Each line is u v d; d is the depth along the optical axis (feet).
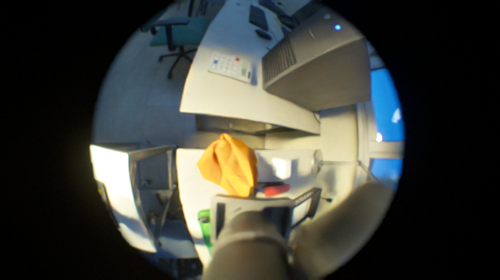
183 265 1.590
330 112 1.810
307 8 0.753
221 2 1.541
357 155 1.234
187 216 0.704
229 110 0.933
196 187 0.776
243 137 3.675
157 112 2.283
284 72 0.754
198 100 0.794
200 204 0.779
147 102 2.074
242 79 0.937
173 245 1.109
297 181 1.440
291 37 0.601
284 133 3.193
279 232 0.311
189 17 1.159
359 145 1.105
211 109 0.852
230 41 0.914
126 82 1.482
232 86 0.944
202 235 0.744
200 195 0.787
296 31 0.529
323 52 0.395
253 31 1.092
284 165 0.993
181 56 2.215
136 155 0.611
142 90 1.919
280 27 1.513
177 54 2.114
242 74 0.931
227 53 0.905
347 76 0.503
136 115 1.896
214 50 0.830
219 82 0.880
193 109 0.776
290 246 1.531
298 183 1.458
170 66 2.322
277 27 1.445
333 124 1.760
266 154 1.132
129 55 1.212
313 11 0.694
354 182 1.201
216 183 0.838
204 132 3.034
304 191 1.577
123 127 1.634
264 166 1.119
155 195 2.134
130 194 0.434
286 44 0.662
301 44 0.531
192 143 2.853
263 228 0.182
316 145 2.165
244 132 3.695
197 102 0.791
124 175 0.427
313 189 1.638
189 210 0.722
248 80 0.960
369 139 1.044
